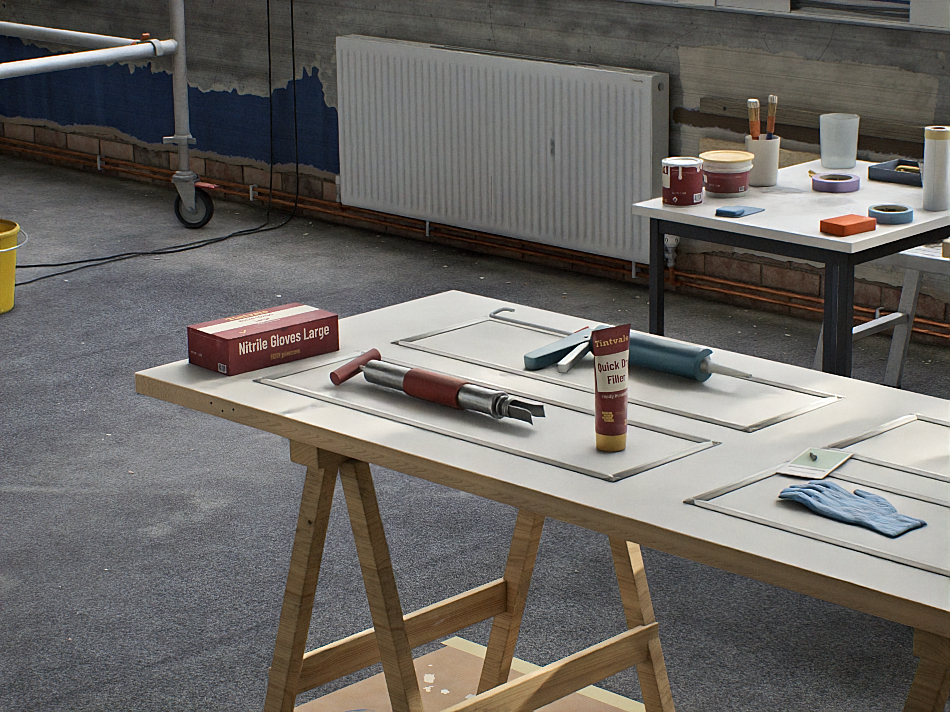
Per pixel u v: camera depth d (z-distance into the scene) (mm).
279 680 3987
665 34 7371
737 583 5075
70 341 7089
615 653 4098
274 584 5109
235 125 8935
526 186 7771
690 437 3562
